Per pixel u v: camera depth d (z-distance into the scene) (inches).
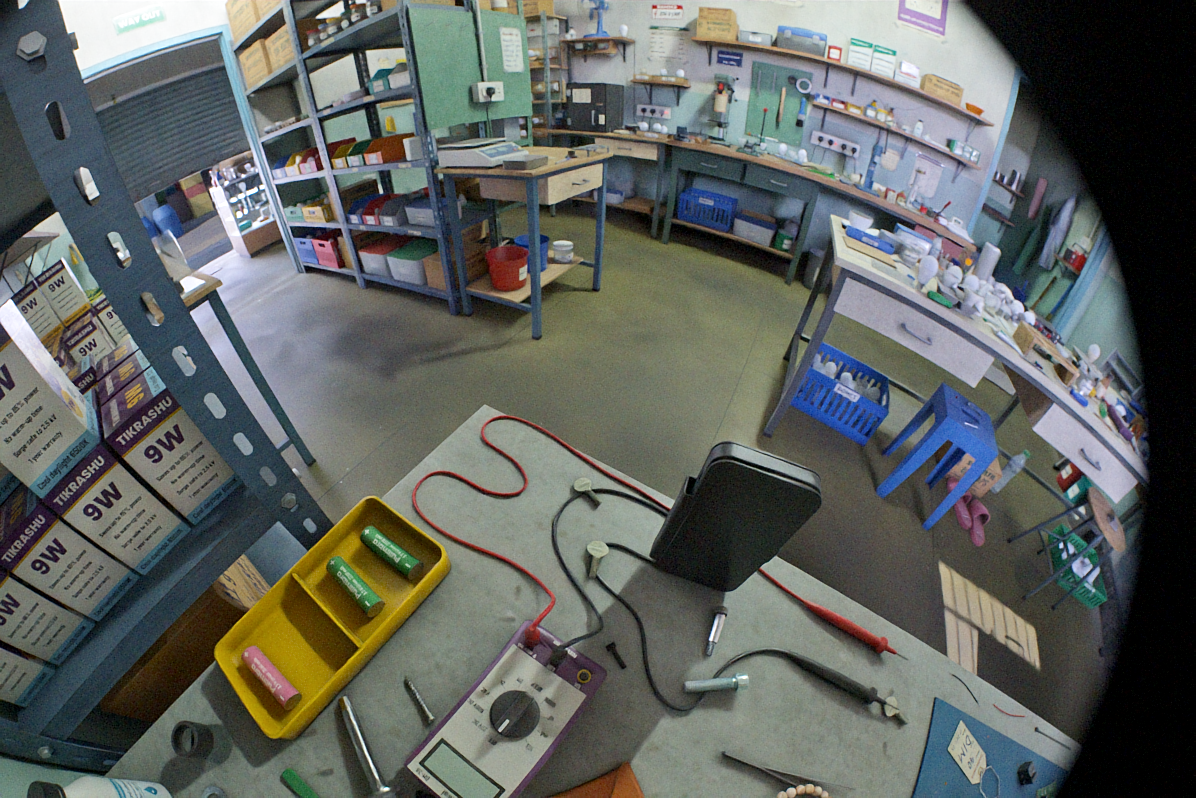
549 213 127.21
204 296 34.21
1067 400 13.78
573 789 8.17
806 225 70.57
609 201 111.84
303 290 104.27
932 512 38.51
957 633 26.89
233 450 10.04
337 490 54.11
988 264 24.23
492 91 52.55
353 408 65.31
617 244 103.07
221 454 9.75
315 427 63.35
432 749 8.36
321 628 11.89
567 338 72.19
